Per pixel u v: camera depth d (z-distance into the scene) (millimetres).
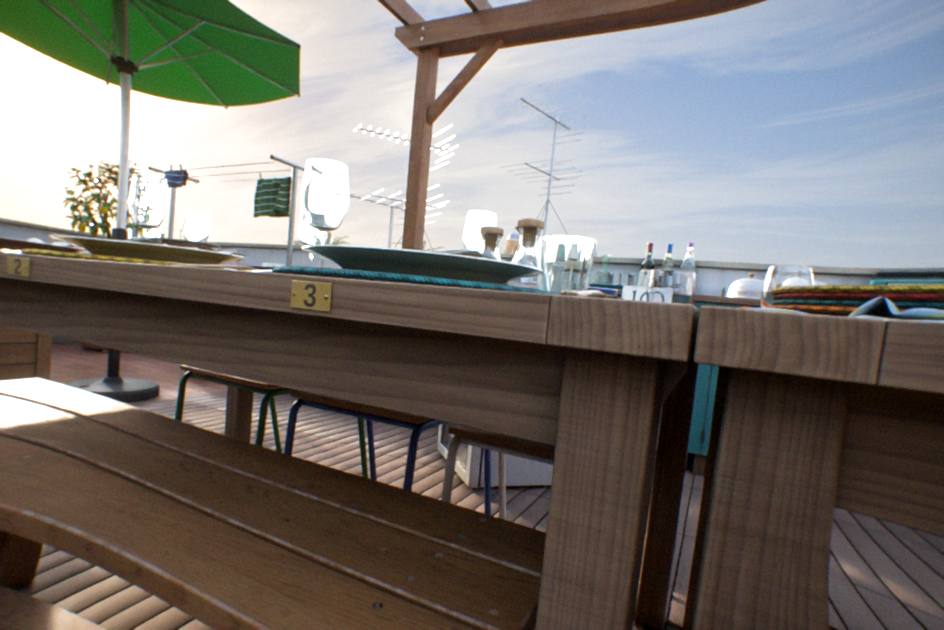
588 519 364
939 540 2009
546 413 399
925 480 297
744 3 2639
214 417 2689
